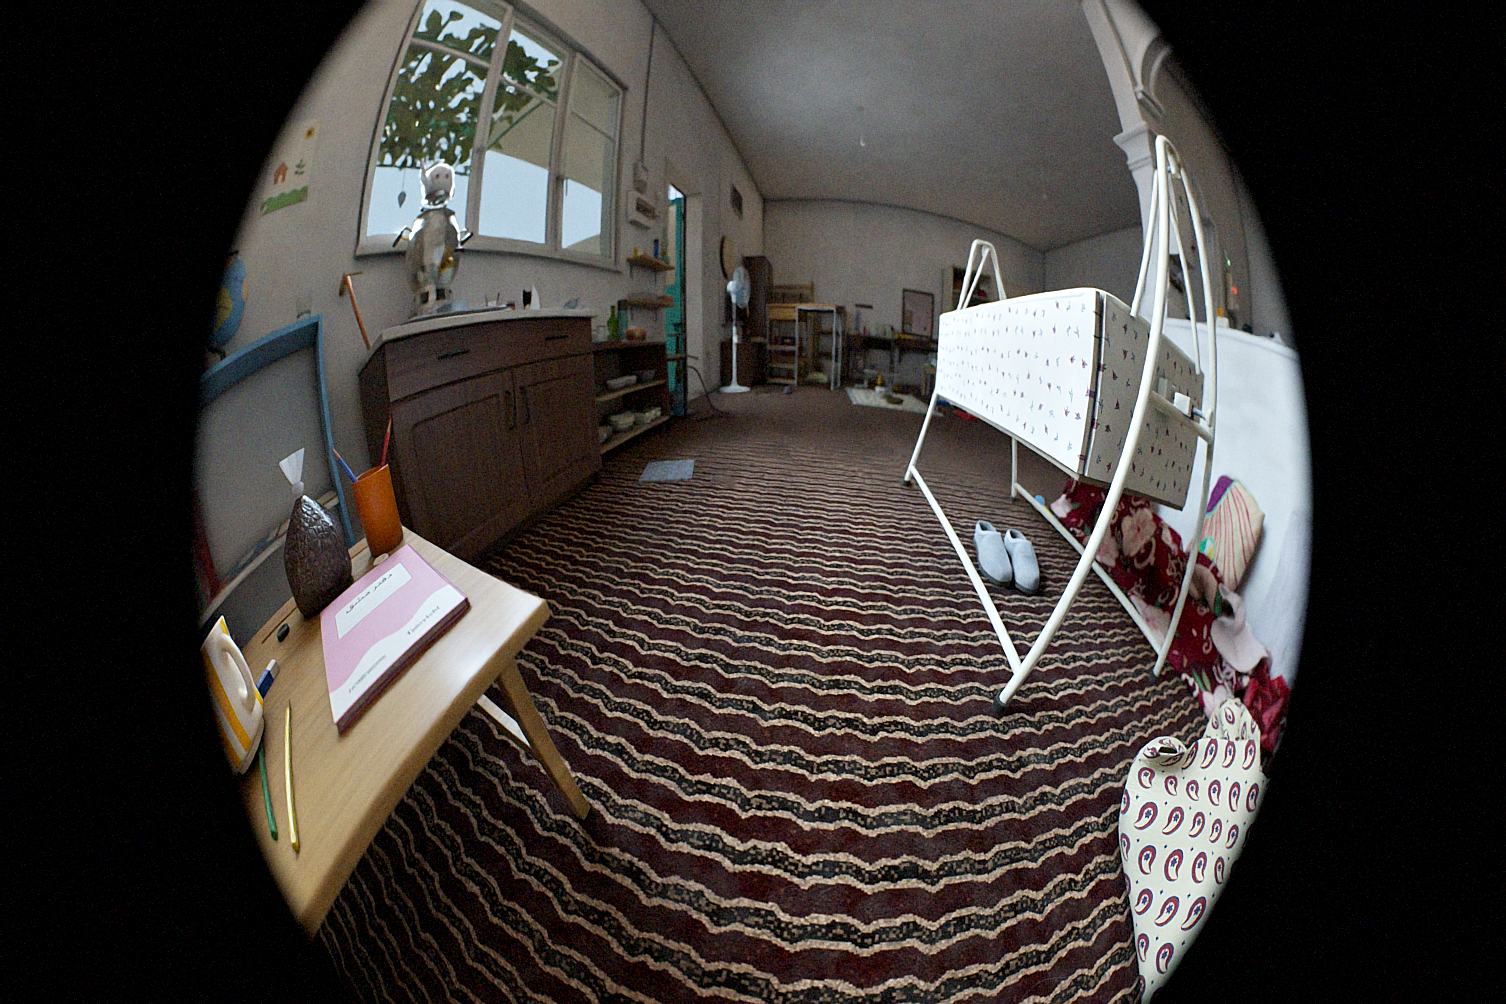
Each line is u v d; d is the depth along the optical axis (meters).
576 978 0.147
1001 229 4.362
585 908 0.223
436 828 0.215
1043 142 1.625
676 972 0.183
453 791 0.277
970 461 1.733
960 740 0.409
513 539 0.937
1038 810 0.263
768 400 3.303
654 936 0.215
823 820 0.345
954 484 1.386
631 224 1.921
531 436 0.941
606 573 0.813
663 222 2.346
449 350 0.575
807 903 0.256
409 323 0.440
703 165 2.834
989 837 0.266
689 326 3.510
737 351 4.098
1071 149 1.382
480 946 0.122
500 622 0.205
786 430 2.160
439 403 0.573
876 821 0.333
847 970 0.181
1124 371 0.261
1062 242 3.471
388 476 0.261
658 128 1.893
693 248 3.192
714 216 3.375
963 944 0.164
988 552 0.784
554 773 0.279
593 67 1.062
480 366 0.692
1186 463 0.225
